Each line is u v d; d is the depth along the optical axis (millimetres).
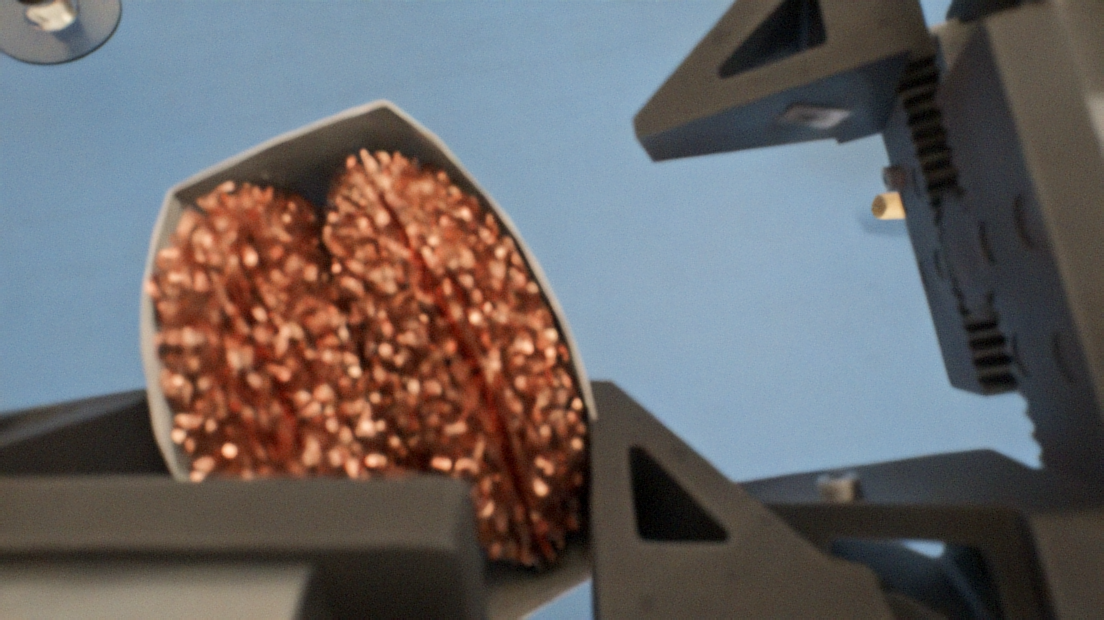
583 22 449
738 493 86
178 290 92
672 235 400
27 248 358
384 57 423
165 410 94
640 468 97
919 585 91
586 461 115
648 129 113
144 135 388
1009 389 107
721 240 403
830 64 102
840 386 378
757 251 402
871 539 87
